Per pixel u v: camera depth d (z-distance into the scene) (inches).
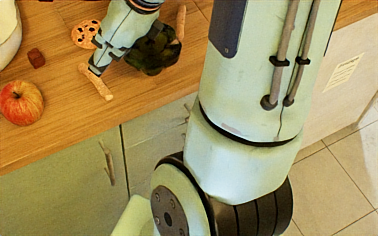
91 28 38.96
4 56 34.71
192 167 17.24
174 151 49.06
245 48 14.00
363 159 75.47
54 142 34.24
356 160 75.31
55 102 35.92
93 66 30.59
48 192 42.20
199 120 16.16
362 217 70.56
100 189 47.25
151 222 22.02
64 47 38.57
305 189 72.26
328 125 70.18
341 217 70.36
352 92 63.60
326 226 69.51
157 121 42.00
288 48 13.71
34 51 36.83
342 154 75.69
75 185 43.79
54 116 35.31
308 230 69.04
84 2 41.14
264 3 13.18
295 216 69.99
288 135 15.52
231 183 16.47
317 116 64.15
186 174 17.80
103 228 56.39
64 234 51.76
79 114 35.53
